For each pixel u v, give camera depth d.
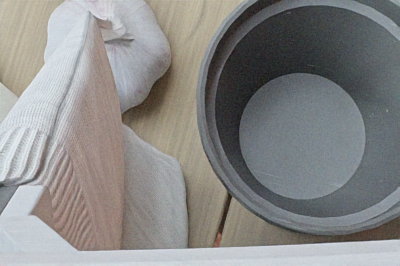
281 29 0.299
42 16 0.356
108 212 0.178
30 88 0.162
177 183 0.325
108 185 0.180
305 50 0.323
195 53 0.352
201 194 0.342
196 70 0.351
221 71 0.280
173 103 0.349
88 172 0.162
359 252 0.078
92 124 0.169
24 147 0.138
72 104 0.158
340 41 0.309
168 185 0.321
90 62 0.174
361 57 0.312
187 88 0.350
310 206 0.308
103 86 0.185
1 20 0.356
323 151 0.340
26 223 0.111
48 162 0.139
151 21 0.321
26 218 0.114
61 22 0.312
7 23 0.356
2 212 0.117
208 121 0.277
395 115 0.308
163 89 0.350
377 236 0.338
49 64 0.171
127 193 0.301
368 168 0.323
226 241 0.338
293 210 0.283
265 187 0.335
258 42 0.299
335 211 0.286
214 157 0.258
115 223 0.185
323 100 0.344
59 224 0.144
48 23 0.321
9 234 0.106
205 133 0.259
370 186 0.303
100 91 0.180
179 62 0.352
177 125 0.347
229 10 0.356
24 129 0.143
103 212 0.173
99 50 0.188
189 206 0.341
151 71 0.320
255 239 0.338
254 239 0.338
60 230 0.145
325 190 0.338
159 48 0.318
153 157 0.317
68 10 0.312
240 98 0.328
